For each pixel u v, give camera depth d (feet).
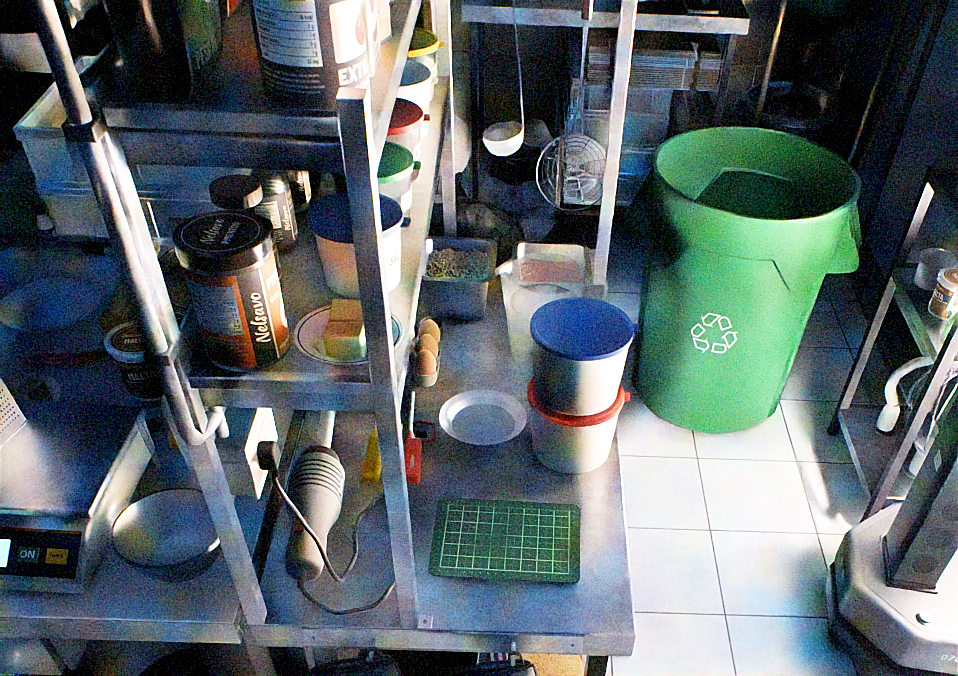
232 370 3.121
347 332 3.254
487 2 9.996
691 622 8.097
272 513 4.782
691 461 9.552
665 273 8.778
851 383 9.385
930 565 7.126
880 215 11.190
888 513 7.926
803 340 11.139
